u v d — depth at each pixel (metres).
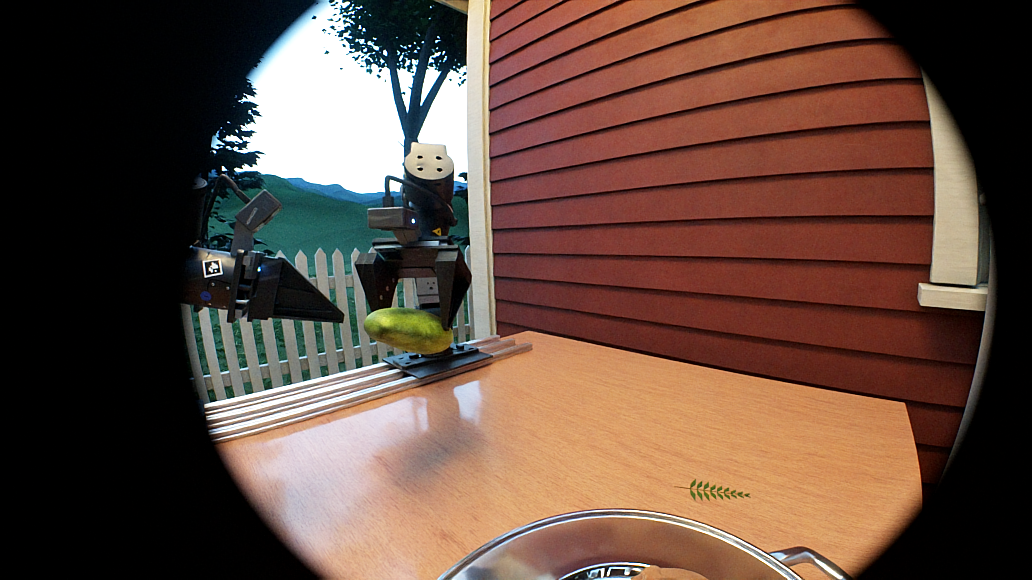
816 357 0.774
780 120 0.756
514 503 0.388
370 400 0.646
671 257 0.973
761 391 0.690
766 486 0.406
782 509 0.363
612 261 1.094
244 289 0.286
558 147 1.175
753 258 0.841
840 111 0.678
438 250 0.431
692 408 0.626
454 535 0.335
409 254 0.437
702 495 0.398
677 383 0.742
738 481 0.420
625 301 1.080
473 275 1.531
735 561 0.243
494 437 0.533
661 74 0.914
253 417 0.535
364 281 0.420
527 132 1.255
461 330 2.932
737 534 0.333
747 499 0.385
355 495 0.383
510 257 1.395
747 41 0.769
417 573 0.282
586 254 1.147
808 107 0.717
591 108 1.074
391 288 0.462
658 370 0.820
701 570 0.236
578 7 1.050
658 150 0.950
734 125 0.821
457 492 0.404
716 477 0.430
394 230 0.406
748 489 0.403
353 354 2.274
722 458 0.471
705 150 0.878
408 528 0.339
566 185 1.169
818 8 0.660
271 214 0.317
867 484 0.386
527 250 1.320
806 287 0.770
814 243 0.750
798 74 0.716
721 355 0.912
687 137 0.896
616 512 0.302
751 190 0.821
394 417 0.586
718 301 0.906
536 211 1.271
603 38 1.017
